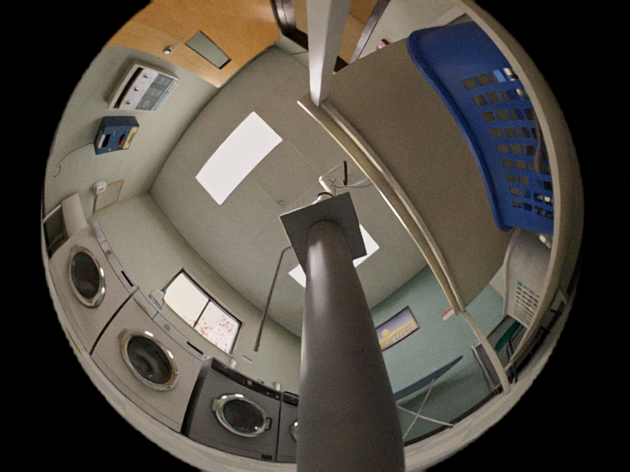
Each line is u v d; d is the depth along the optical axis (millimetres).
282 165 2487
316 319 254
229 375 1078
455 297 845
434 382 1240
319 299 292
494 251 777
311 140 2395
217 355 1815
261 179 2538
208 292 2552
